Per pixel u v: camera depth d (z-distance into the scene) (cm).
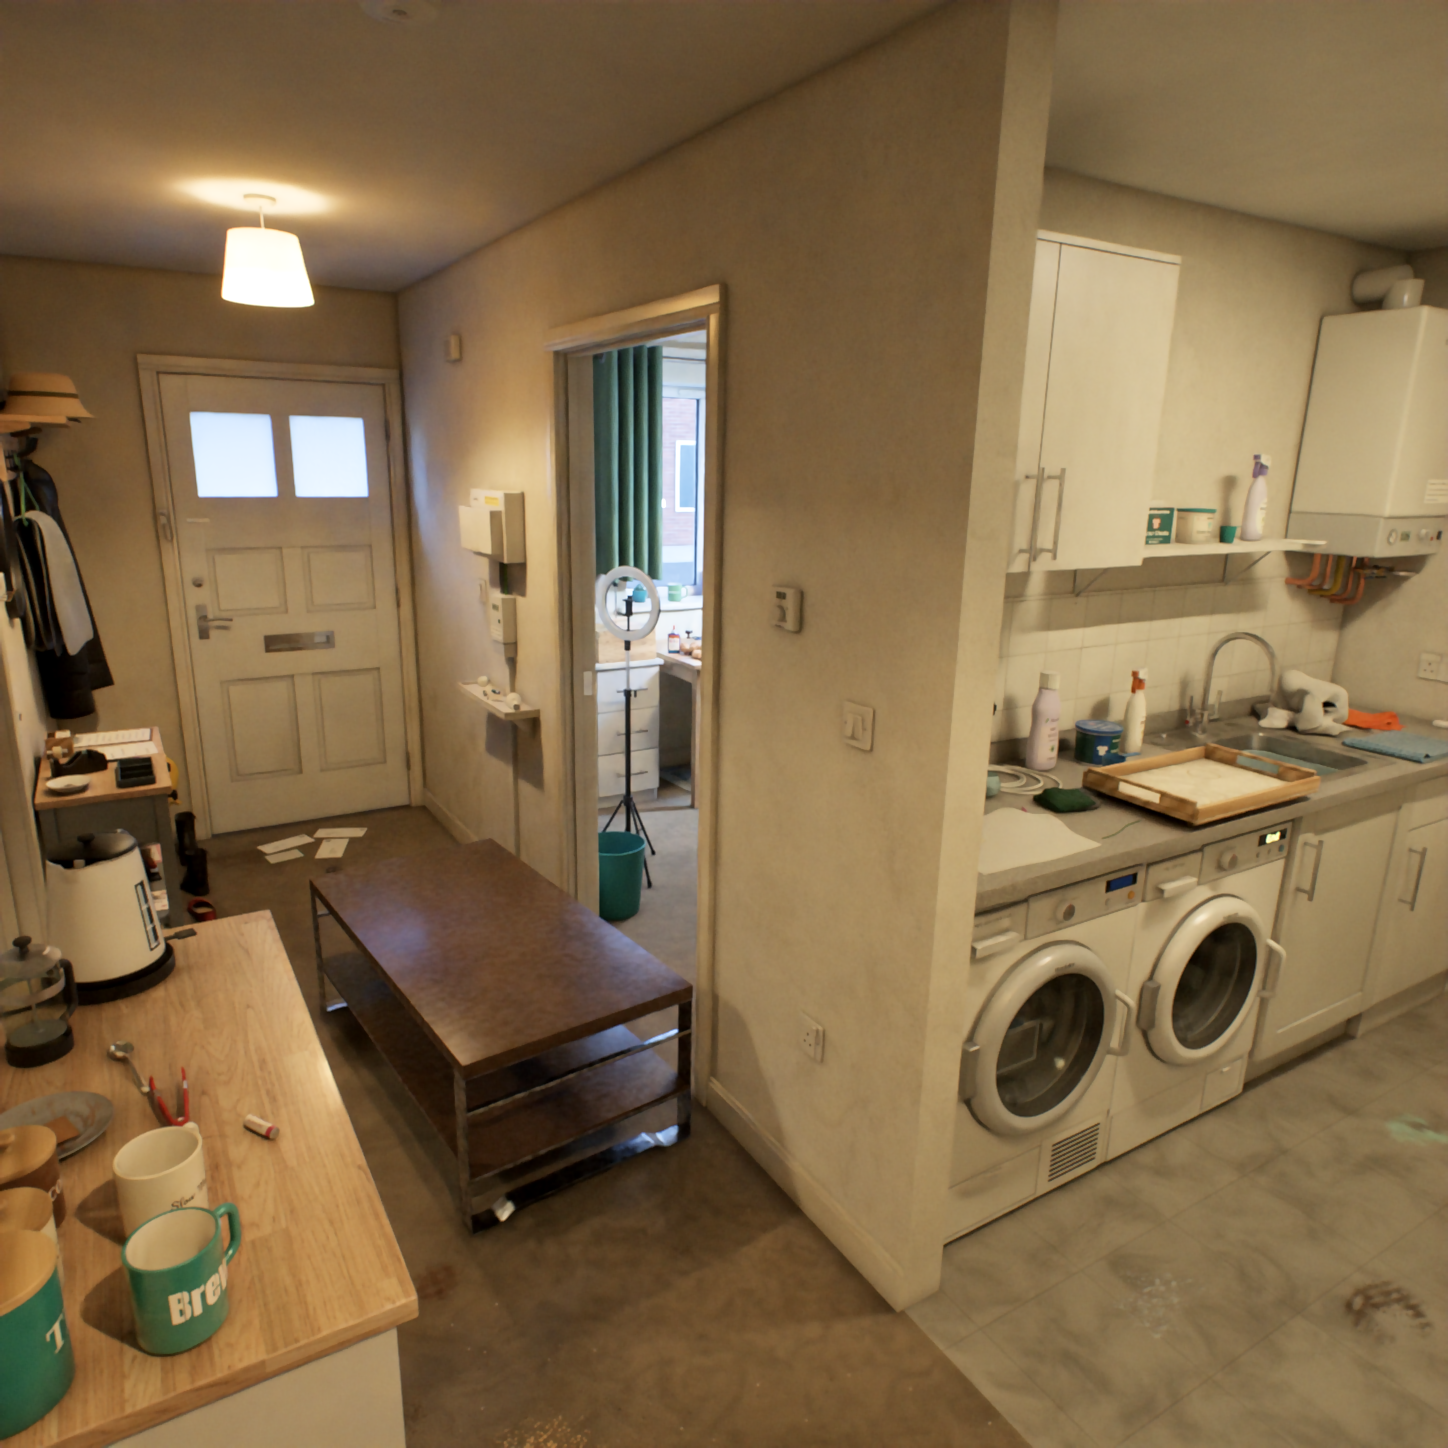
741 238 211.9
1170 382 280.7
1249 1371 194.4
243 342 416.7
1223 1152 256.7
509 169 250.1
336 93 199.7
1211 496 302.1
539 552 332.1
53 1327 85.1
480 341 357.1
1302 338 307.3
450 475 405.9
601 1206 234.2
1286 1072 291.4
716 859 252.9
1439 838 302.4
